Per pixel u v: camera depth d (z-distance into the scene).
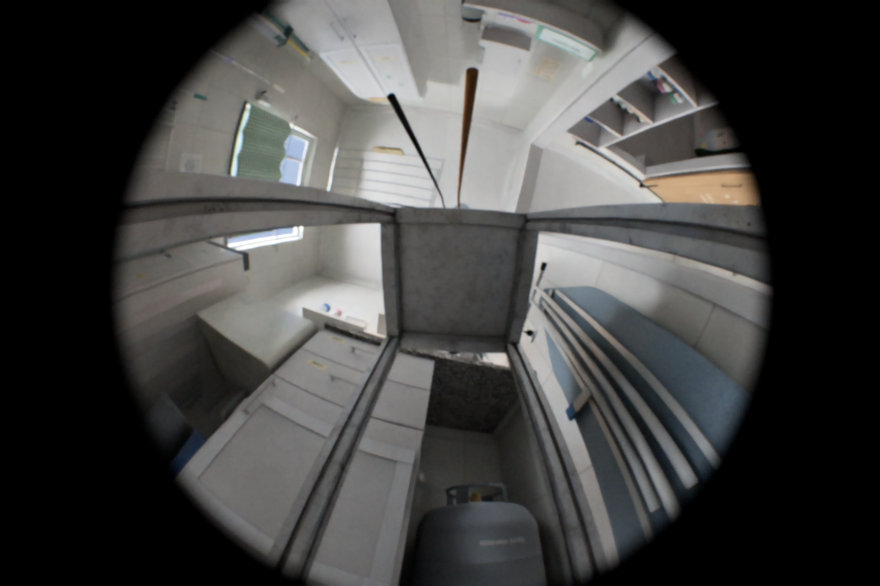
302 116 1.228
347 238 2.382
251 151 0.882
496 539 0.205
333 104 1.521
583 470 0.321
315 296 1.908
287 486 0.202
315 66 0.912
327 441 0.217
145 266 0.273
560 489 0.149
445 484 0.616
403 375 0.649
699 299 0.188
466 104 0.087
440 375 0.799
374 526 0.194
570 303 0.595
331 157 1.960
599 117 0.810
